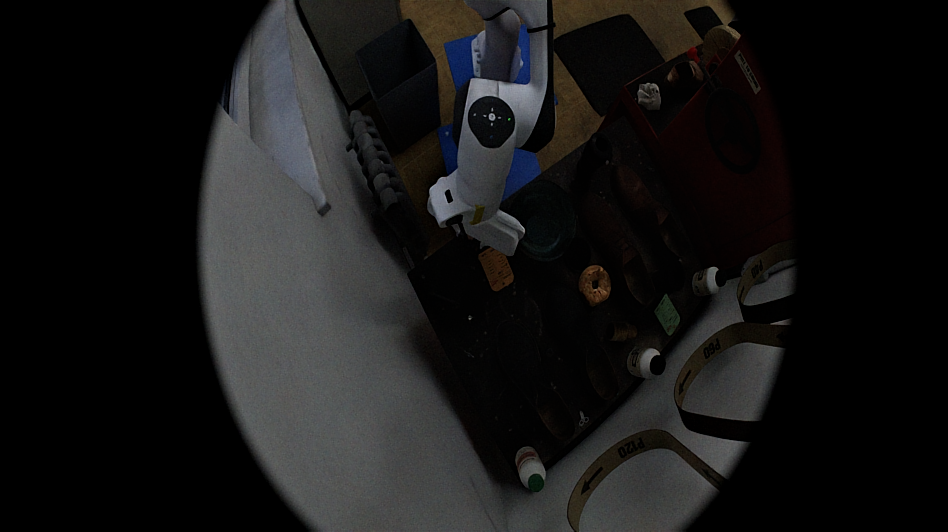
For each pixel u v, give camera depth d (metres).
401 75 1.611
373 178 0.883
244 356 0.158
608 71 1.908
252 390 0.150
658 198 0.840
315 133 0.692
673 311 0.783
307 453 0.179
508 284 0.770
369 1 1.162
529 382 0.669
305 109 0.662
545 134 0.514
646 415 0.623
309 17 0.979
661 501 0.349
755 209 0.598
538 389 0.653
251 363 0.165
